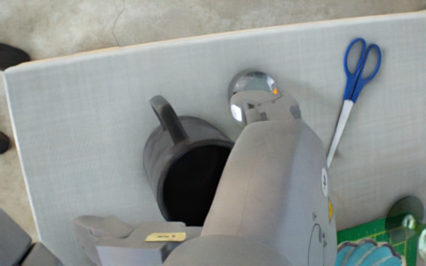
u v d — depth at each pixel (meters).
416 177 0.583
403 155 0.570
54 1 1.215
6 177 1.273
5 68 1.188
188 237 0.189
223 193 0.178
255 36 0.487
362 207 0.568
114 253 0.195
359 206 0.567
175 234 0.193
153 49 0.462
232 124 0.500
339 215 0.561
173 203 0.448
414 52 0.544
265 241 0.155
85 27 1.252
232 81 0.486
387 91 0.544
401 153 0.568
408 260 0.607
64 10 1.227
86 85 0.451
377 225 0.577
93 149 0.466
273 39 0.493
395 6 1.493
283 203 0.165
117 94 0.461
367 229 0.574
